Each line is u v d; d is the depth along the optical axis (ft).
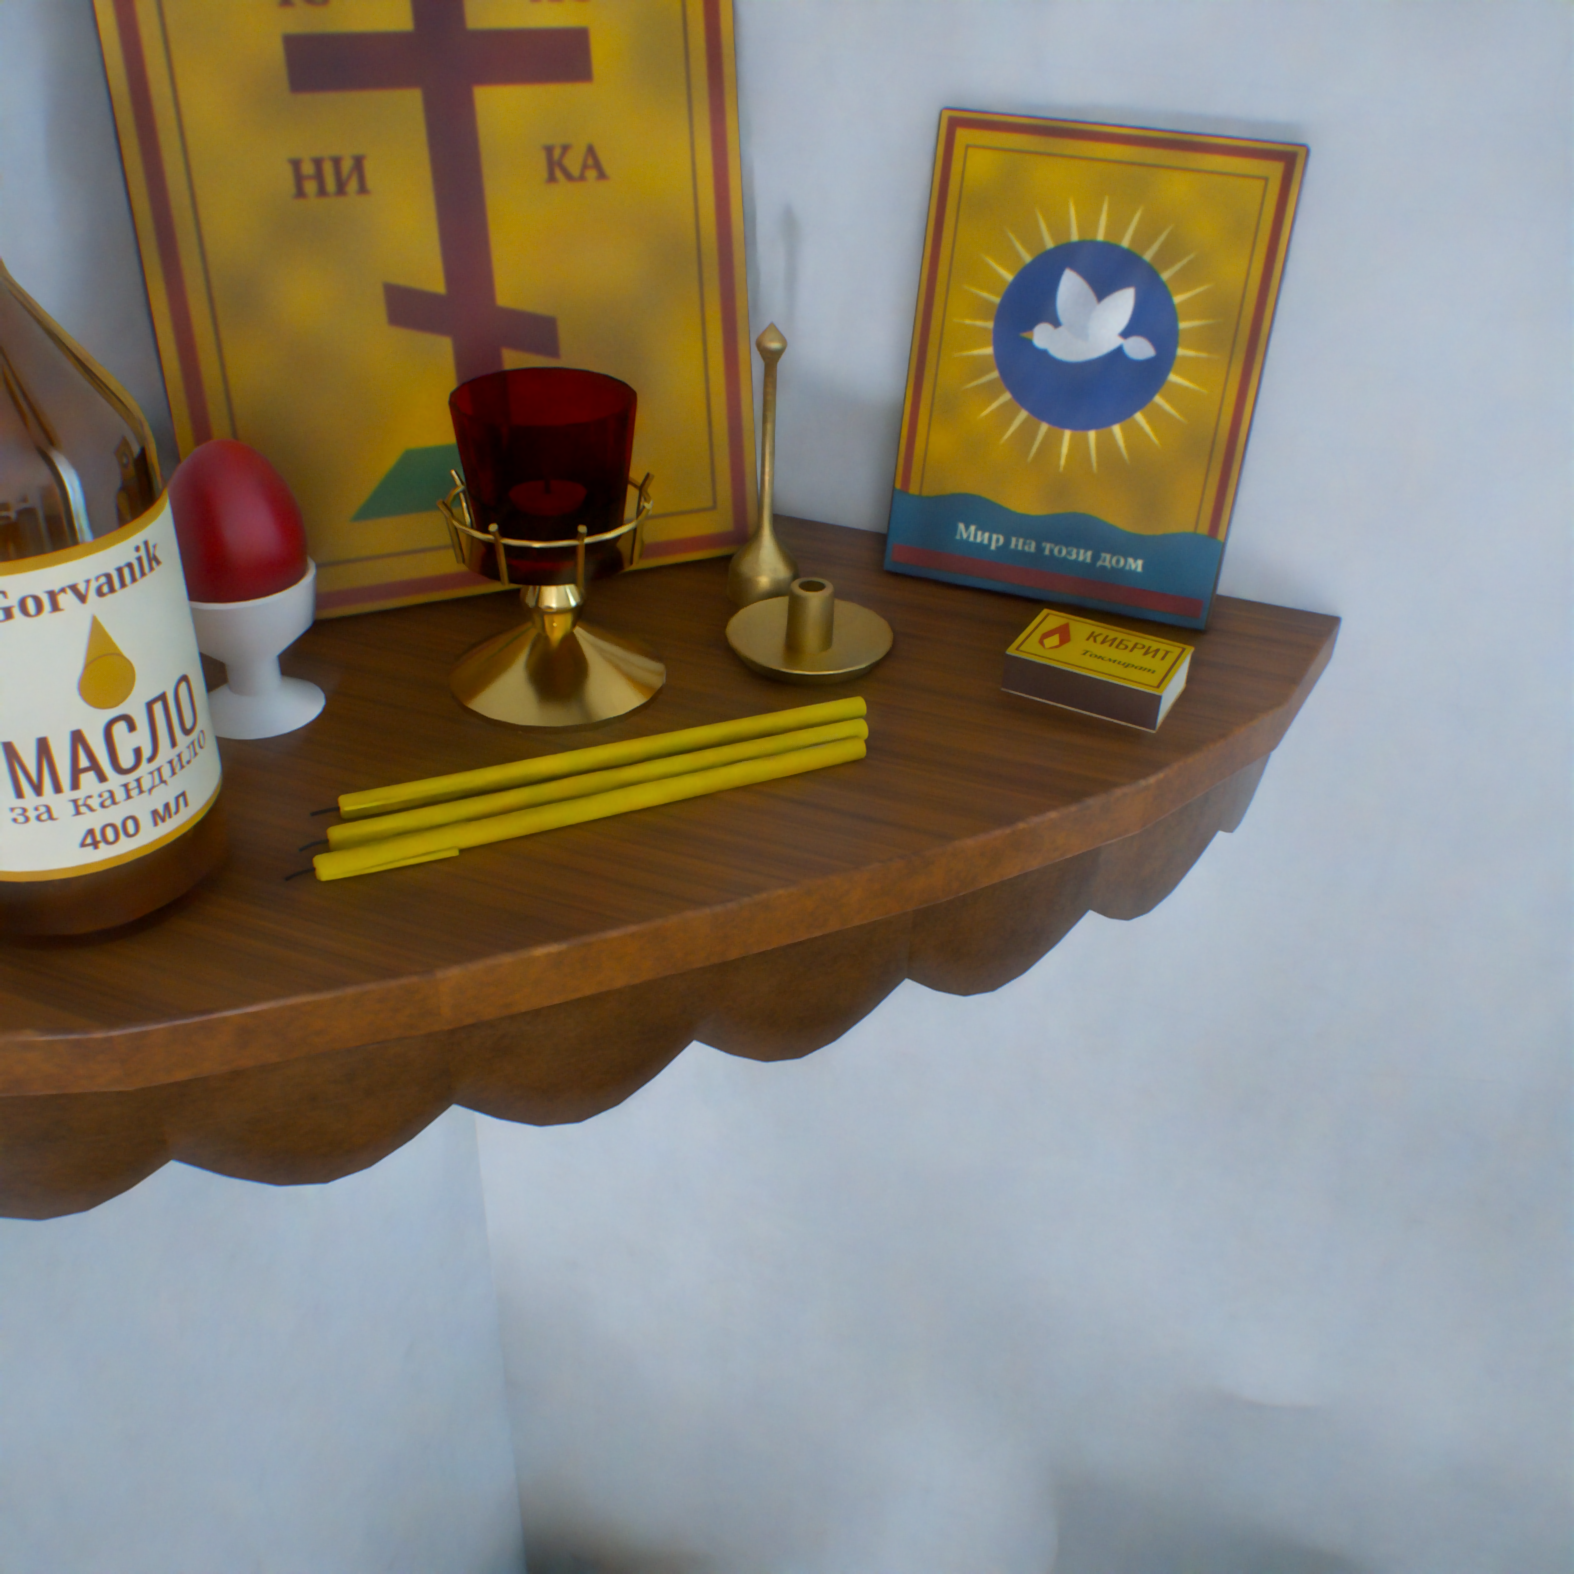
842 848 1.358
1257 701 1.613
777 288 1.850
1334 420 1.695
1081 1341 2.626
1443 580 1.742
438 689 1.574
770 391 1.649
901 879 1.360
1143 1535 2.843
